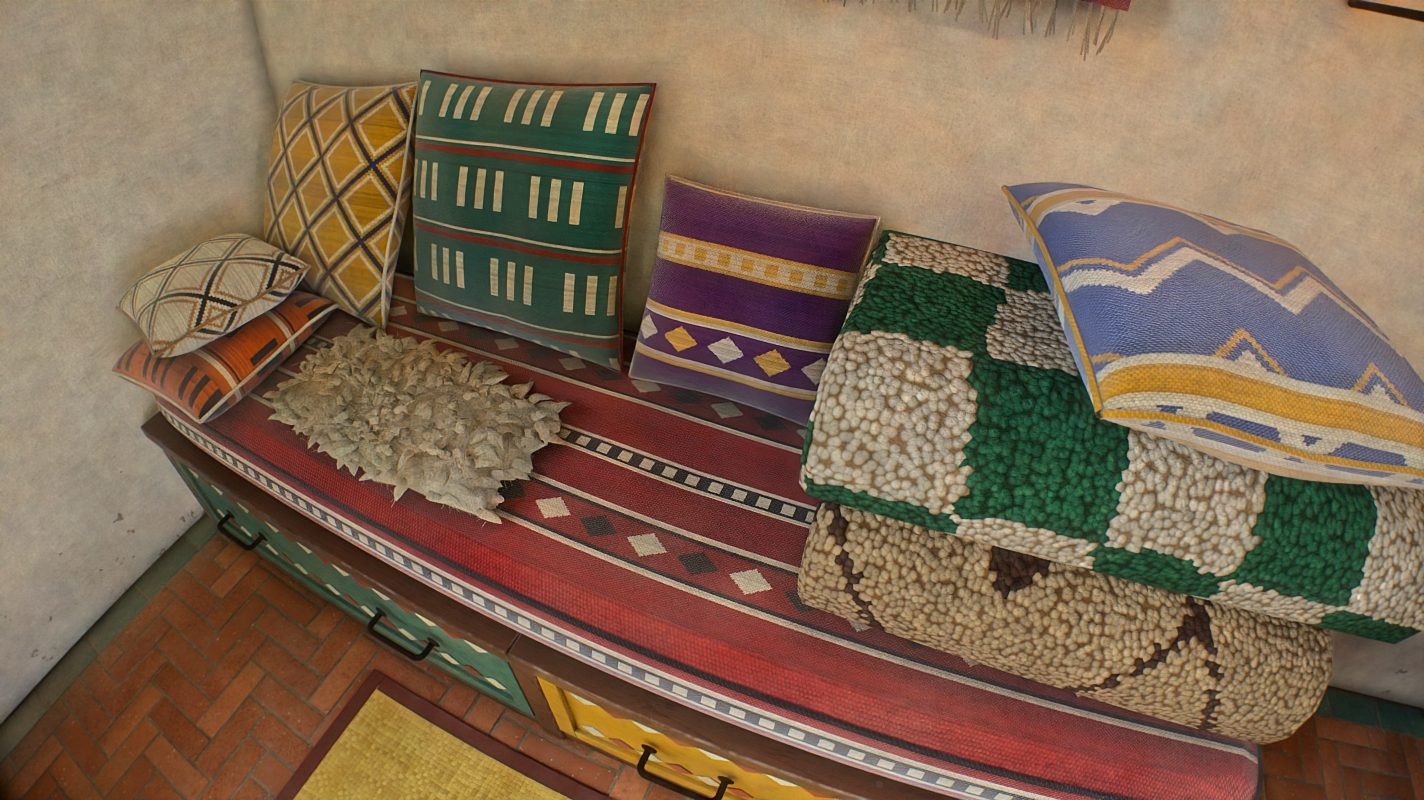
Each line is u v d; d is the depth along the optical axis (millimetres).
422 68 924
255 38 995
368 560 794
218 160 1023
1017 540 454
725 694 605
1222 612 467
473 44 866
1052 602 499
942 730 558
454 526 718
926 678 598
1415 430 296
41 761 718
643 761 754
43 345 779
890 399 439
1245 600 407
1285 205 572
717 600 666
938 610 536
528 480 783
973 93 667
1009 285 539
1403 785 753
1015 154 690
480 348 989
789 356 808
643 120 793
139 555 1048
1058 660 505
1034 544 451
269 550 1055
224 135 1016
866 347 461
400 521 726
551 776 879
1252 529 371
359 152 894
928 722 564
